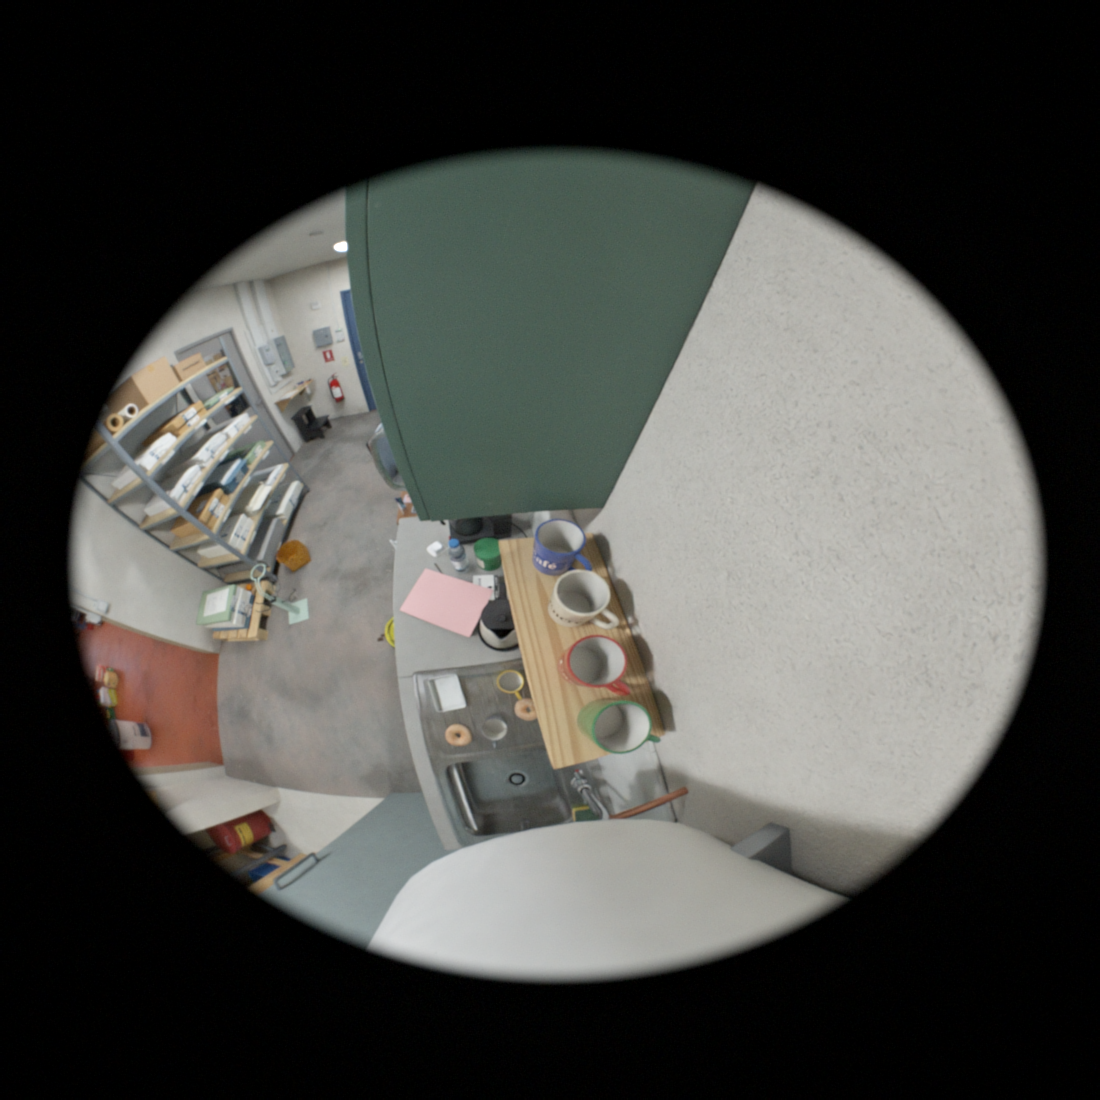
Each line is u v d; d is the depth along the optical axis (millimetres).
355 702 1320
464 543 1062
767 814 144
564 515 692
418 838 568
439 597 924
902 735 62
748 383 157
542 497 422
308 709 1195
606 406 277
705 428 222
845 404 92
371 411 3116
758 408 159
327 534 1932
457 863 120
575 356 208
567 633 431
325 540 1898
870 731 86
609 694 384
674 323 174
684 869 87
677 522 301
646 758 403
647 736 276
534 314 158
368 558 1890
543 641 418
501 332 170
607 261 110
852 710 106
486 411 254
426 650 832
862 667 107
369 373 171
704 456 236
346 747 1134
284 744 991
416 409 226
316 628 1512
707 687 272
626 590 454
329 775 981
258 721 1005
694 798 270
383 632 1619
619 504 430
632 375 237
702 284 126
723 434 204
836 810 79
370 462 2482
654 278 126
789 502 161
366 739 1204
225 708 937
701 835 152
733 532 223
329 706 1253
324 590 1675
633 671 410
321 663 1394
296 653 1375
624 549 440
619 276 125
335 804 865
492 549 955
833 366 86
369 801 956
